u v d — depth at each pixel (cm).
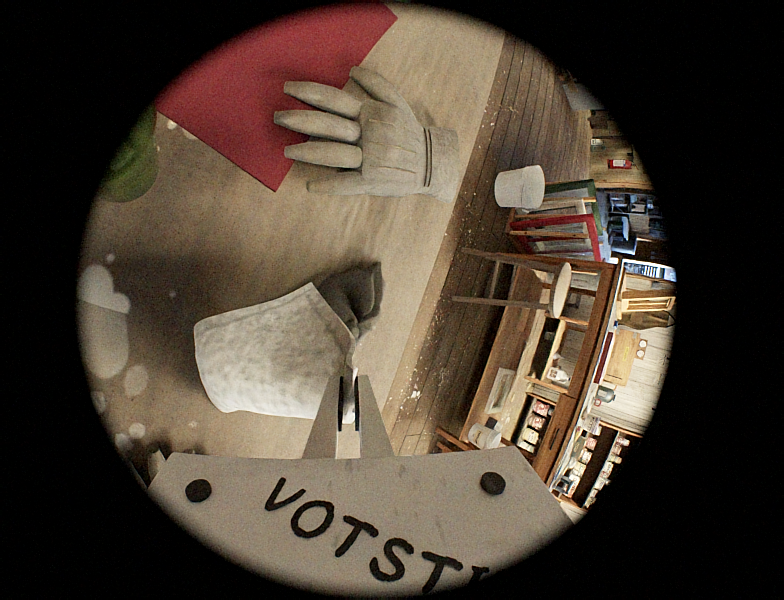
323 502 5.4
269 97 20.1
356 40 23.6
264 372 17.6
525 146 211.9
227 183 20.1
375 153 25.1
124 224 16.1
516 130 197.4
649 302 157.2
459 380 209.4
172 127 16.5
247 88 18.9
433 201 36.1
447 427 213.5
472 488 5.9
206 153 18.6
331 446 9.7
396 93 25.6
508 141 191.5
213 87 17.3
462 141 37.8
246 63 18.2
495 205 193.9
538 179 184.4
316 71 22.0
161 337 19.0
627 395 280.4
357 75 23.3
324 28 21.2
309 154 21.6
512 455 6.9
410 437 180.5
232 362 19.0
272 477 6.0
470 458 6.8
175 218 18.2
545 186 191.5
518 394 322.5
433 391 187.3
